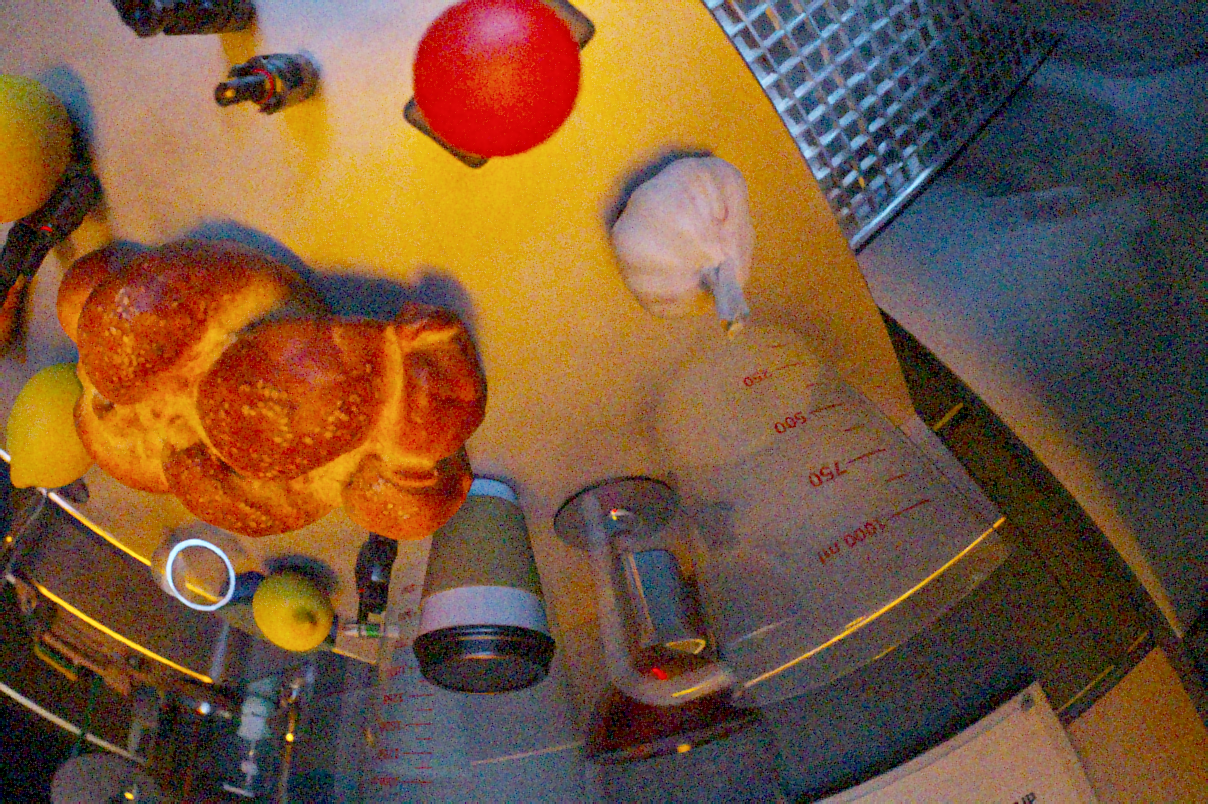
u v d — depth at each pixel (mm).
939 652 183
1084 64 254
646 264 154
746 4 307
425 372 152
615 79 161
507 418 231
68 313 126
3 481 216
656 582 290
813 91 346
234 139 149
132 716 502
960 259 296
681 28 153
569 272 196
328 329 143
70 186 125
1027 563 175
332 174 163
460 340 166
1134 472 123
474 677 170
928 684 174
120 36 117
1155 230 160
